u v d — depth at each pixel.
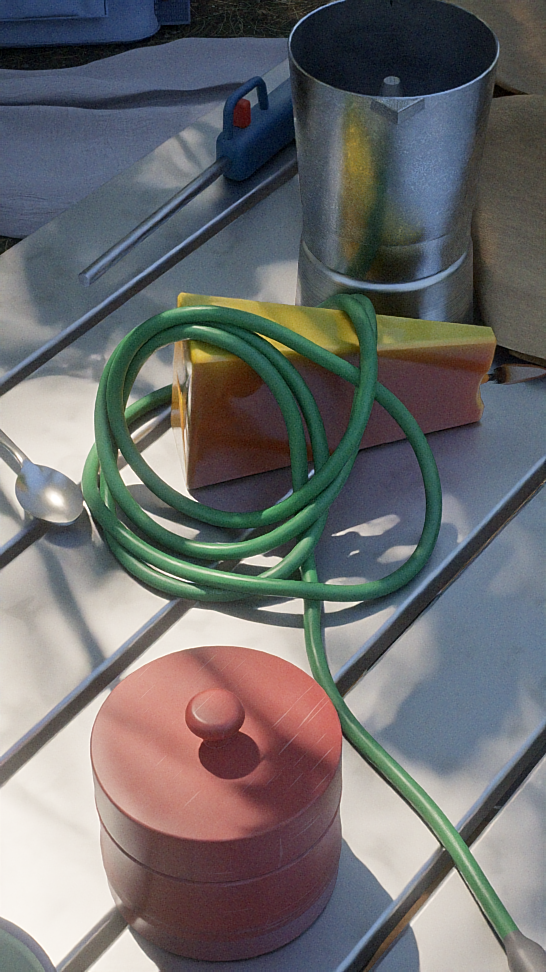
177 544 0.823
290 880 0.649
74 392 0.914
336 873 0.691
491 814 1.259
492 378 0.880
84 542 0.834
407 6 0.874
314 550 0.829
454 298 0.899
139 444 0.891
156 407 0.904
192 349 0.812
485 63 0.857
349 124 0.817
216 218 1.026
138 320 0.957
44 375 0.924
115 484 0.839
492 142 0.956
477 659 0.779
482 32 0.854
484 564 0.821
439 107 0.809
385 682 0.770
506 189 0.953
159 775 0.639
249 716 0.659
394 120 0.797
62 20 2.697
